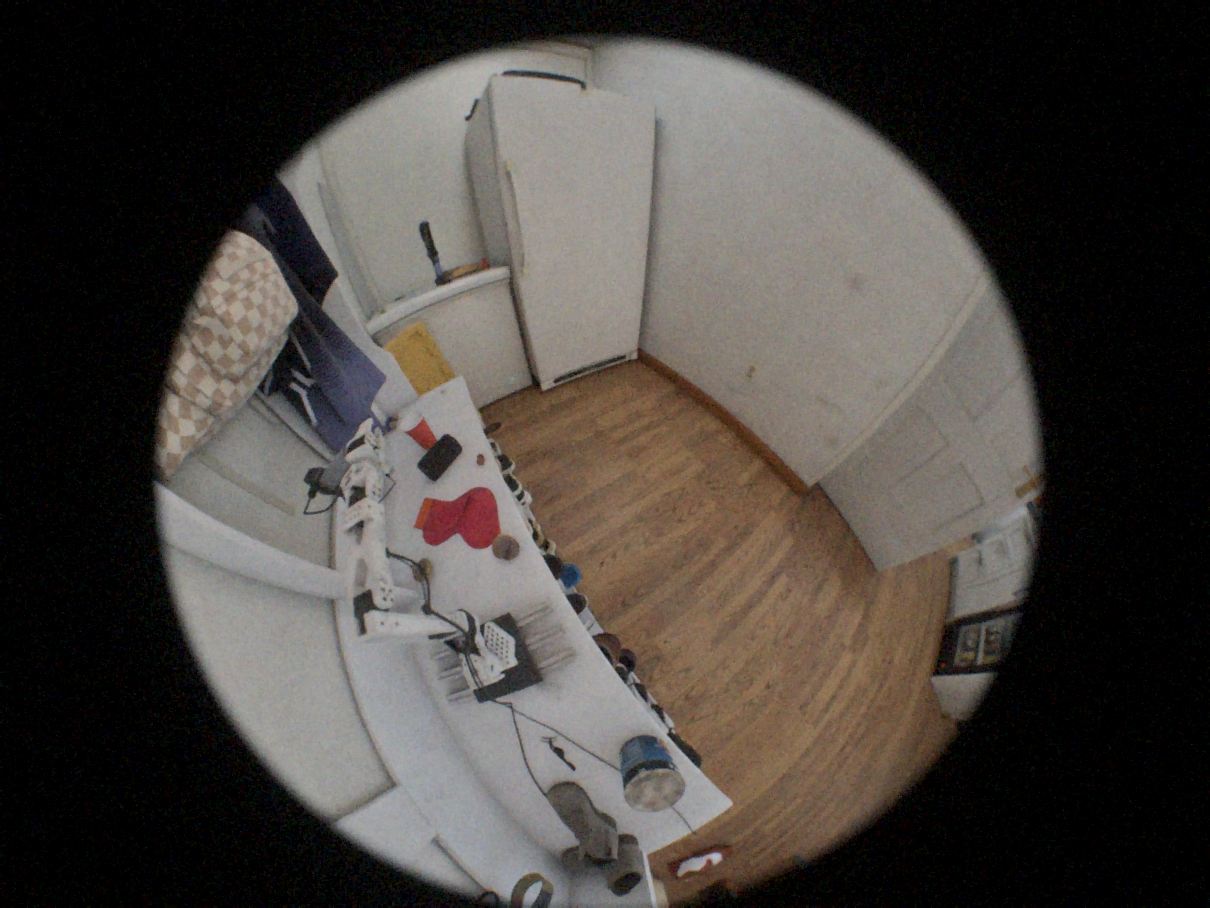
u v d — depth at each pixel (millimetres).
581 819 119
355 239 436
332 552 250
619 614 793
